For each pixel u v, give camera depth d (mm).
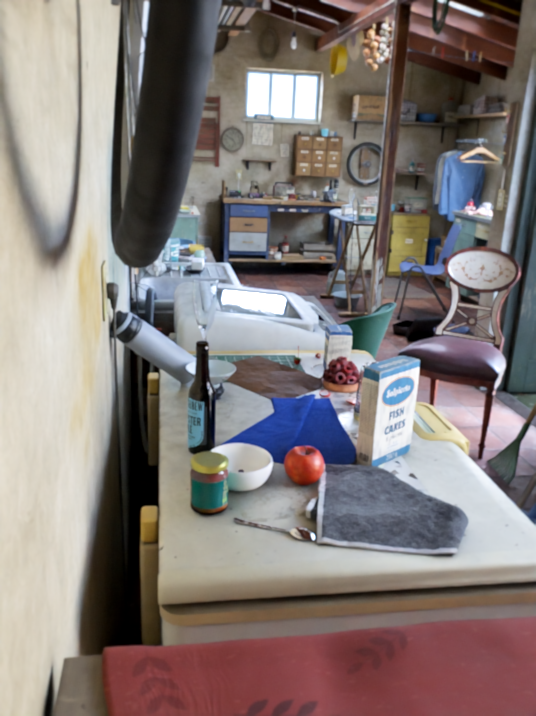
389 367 1244
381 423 1257
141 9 992
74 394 936
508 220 4039
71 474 899
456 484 1241
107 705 670
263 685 704
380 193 5356
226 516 1101
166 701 680
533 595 1030
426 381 4500
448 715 678
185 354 1652
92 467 1169
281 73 7727
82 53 1065
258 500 1154
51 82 758
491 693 708
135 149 566
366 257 8043
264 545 1026
